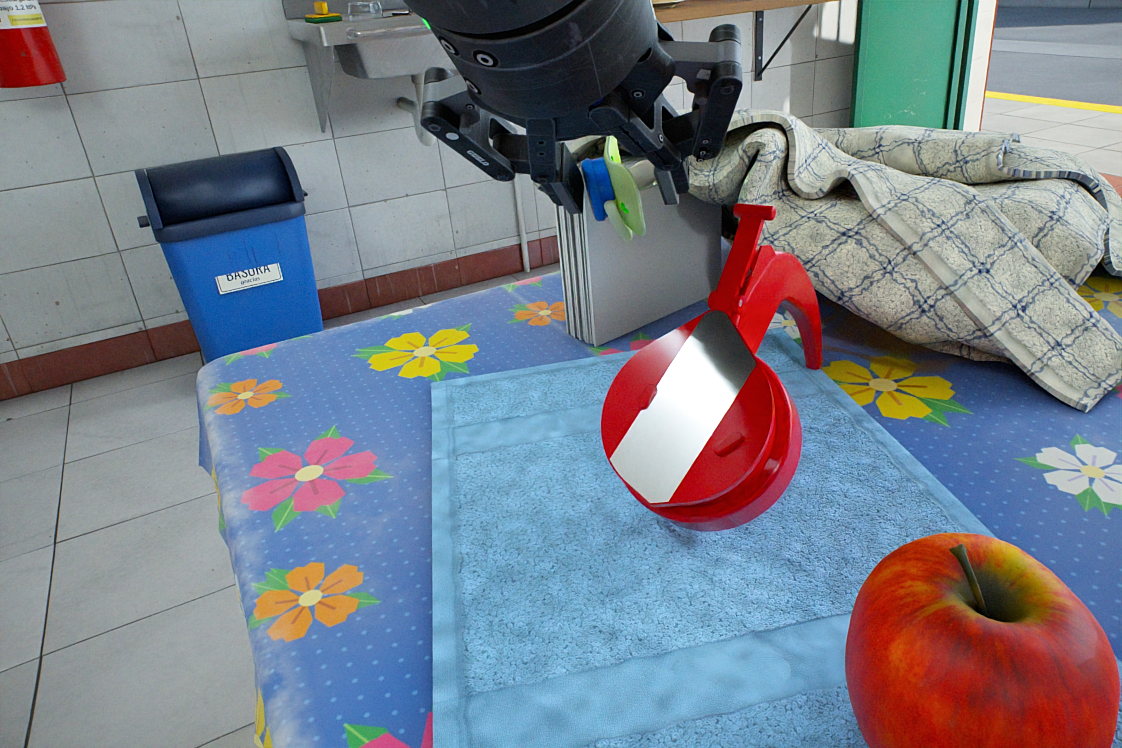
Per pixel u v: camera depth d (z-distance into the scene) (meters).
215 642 1.305
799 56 3.013
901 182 0.445
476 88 0.282
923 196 0.430
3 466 1.844
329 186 2.355
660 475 0.295
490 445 0.385
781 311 0.510
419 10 0.242
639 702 0.248
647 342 0.484
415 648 0.280
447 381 0.448
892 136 0.533
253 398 0.455
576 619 0.280
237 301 2.031
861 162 0.480
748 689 0.249
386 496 0.361
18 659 1.306
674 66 0.306
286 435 0.416
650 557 0.306
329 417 0.429
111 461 1.829
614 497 0.341
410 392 0.448
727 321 0.309
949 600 0.198
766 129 0.445
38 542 1.577
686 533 0.316
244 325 2.063
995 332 0.400
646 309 0.502
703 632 0.271
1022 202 0.435
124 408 2.055
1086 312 0.409
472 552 0.316
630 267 0.482
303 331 2.150
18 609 1.411
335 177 2.354
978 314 0.403
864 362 0.442
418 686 0.265
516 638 0.275
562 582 0.297
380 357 0.492
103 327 2.201
